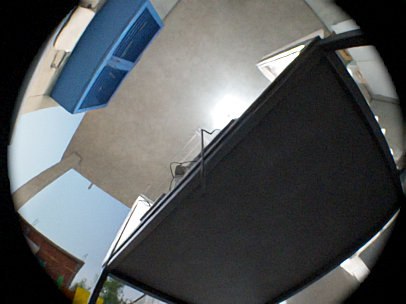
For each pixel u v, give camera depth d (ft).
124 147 8.075
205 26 6.379
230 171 1.954
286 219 2.243
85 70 3.684
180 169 3.589
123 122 7.647
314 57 1.448
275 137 1.824
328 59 1.460
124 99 7.287
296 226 2.300
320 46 1.401
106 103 5.574
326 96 1.678
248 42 6.634
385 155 1.843
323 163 1.958
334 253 2.585
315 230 2.350
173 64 6.863
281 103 1.697
